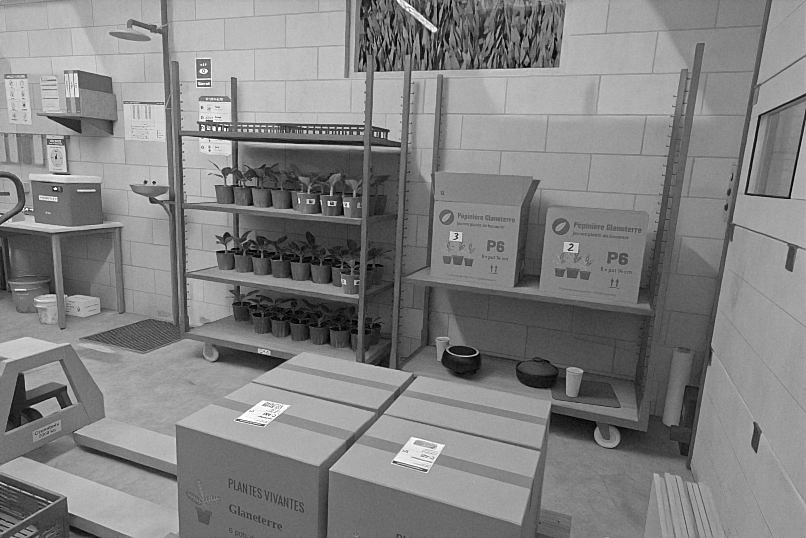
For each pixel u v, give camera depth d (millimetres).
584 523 2033
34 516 1684
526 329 3204
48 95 4396
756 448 1553
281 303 3859
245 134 3021
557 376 2847
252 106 3675
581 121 2898
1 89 4596
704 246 2775
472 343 3350
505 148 3074
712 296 2799
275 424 1497
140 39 3584
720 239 2742
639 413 2505
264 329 3500
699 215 2760
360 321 2933
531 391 2785
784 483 1326
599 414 2546
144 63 3968
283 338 3431
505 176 2626
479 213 2730
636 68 2758
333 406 1627
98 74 3986
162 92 3950
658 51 2709
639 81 2763
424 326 3399
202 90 3811
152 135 4051
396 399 1706
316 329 3306
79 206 3959
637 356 2989
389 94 3286
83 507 1857
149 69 3960
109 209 4353
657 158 2789
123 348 3608
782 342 1458
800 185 1475
